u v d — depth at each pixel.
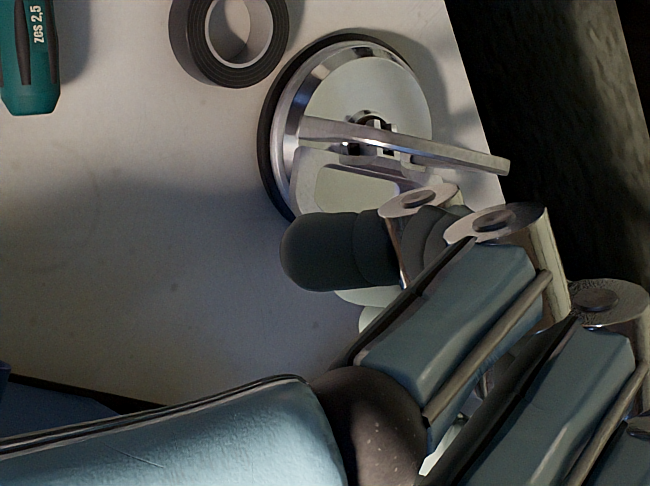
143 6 0.727
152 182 0.748
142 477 0.153
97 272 0.738
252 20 0.764
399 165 0.786
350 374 0.165
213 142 0.766
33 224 0.712
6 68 0.660
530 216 0.199
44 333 0.726
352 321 0.844
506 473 0.180
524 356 0.206
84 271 0.734
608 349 0.208
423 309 0.182
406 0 0.827
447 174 0.868
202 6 0.726
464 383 0.173
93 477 0.153
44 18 0.661
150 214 0.751
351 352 0.170
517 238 0.195
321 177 0.782
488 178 0.889
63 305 0.730
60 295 0.728
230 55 0.763
